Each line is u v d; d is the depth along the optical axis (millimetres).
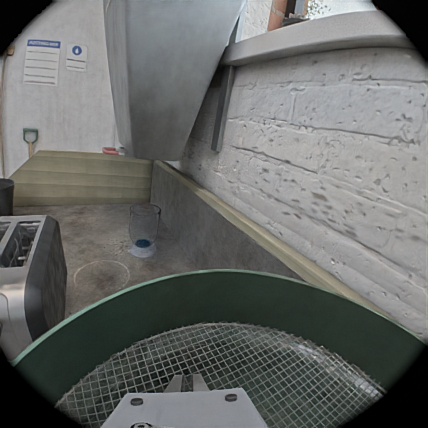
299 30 308
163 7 352
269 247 387
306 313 234
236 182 509
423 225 216
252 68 448
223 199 557
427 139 208
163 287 202
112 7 432
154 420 75
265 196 431
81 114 2038
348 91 283
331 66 301
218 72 559
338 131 301
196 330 232
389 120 242
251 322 254
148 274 575
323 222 327
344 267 299
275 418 247
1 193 605
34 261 285
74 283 492
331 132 310
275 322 249
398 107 232
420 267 218
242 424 71
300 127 356
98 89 2028
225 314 248
